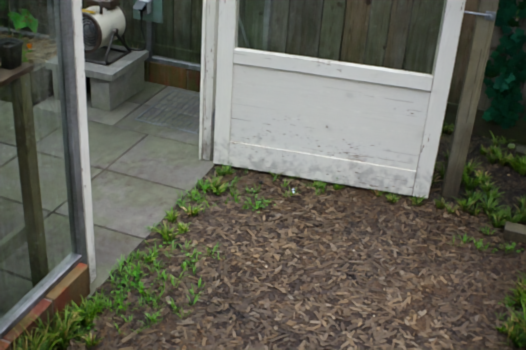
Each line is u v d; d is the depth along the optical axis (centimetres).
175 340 227.5
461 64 361.7
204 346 226.0
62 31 203.3
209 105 320.2
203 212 294.3
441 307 249.4
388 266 269.0
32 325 214.3
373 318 242.2
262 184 317.1
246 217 293.5
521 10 336.3
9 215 283.8
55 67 371.9
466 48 357.3
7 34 429.4
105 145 340.6
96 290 247.3
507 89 354.7
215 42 306.8
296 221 292.6
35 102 379.7
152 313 238.1
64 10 200.0
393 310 246.6
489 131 369.7
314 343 230.6
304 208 301.4
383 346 230.3
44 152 331.0
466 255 278.0
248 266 264.6
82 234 237.5
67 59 206.9
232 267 263.5
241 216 293.9
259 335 232.1
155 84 409.2
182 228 280.8
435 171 337.7
